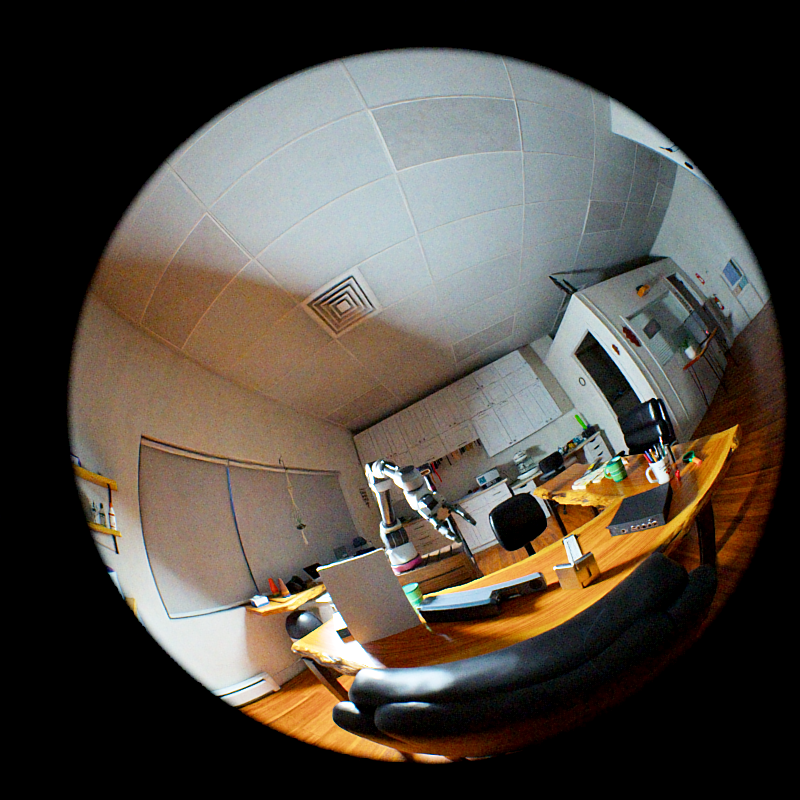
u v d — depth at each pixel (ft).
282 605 2.640
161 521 1.652
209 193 1.133
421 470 4.300
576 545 1.711
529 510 4.179
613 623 0.248
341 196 3.069
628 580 0.387
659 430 2.809
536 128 1.768
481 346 11.636
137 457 1.525
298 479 7.522
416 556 3.198
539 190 4.027
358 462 12.684
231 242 2.533
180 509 2.381
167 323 2.624
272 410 7.570
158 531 1.426
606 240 6.548
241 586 2.737
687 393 4.531
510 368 12.368
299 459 7.872
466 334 10.112
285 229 3.134
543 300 9.885
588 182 3.468
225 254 2.661
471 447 11.705
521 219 5.104
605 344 6.917
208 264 2.521
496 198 4.239
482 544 8.995
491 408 11.886
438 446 11.932
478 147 2.589
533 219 5.158
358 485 11.240
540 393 11.432
